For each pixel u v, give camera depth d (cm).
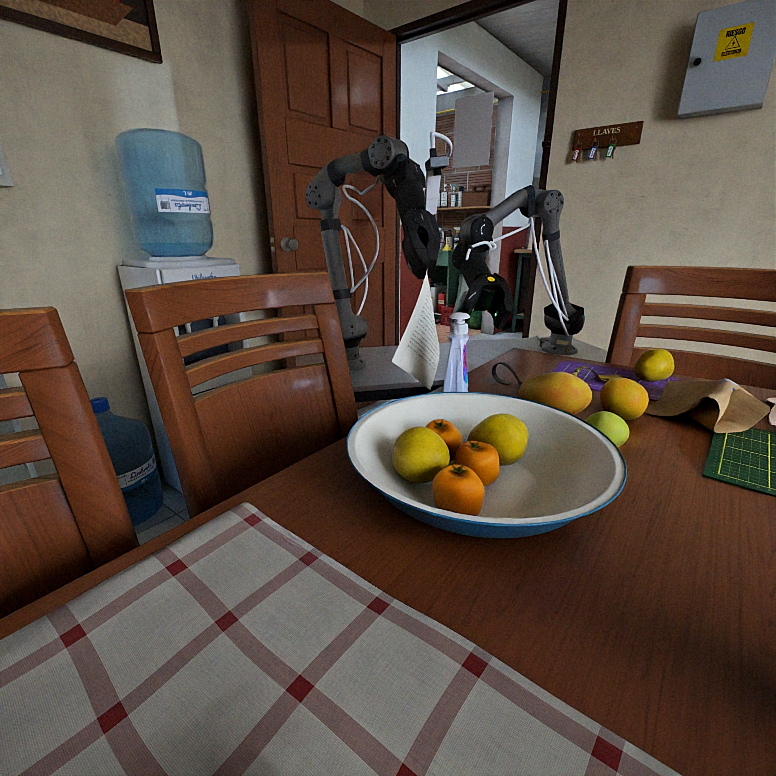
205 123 175.1
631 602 36.0
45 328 47.1
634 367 98.0
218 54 173.3
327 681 29.6
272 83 172.5
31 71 131.0
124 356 169.6
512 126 388.3
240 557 40.9
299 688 29.2
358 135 212.9
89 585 38.0
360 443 51.0
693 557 40.9
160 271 137.3
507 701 28.2
